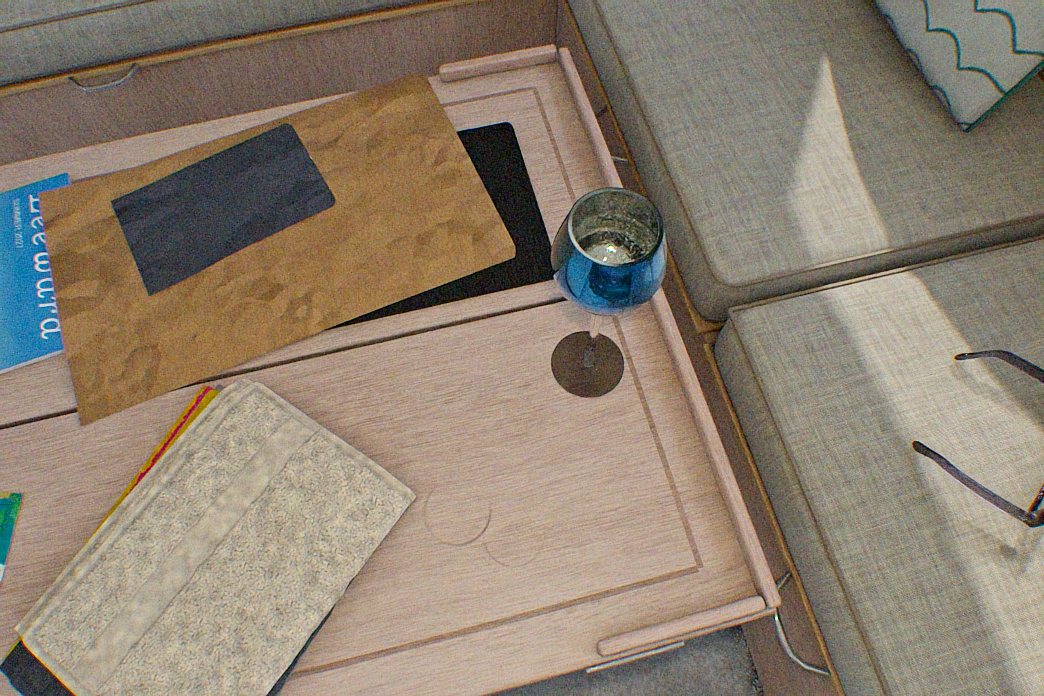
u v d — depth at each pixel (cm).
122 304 64.6
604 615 53.4
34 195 69.6
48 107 106.8
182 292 65.3
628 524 56.3
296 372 62.0
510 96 75.5
